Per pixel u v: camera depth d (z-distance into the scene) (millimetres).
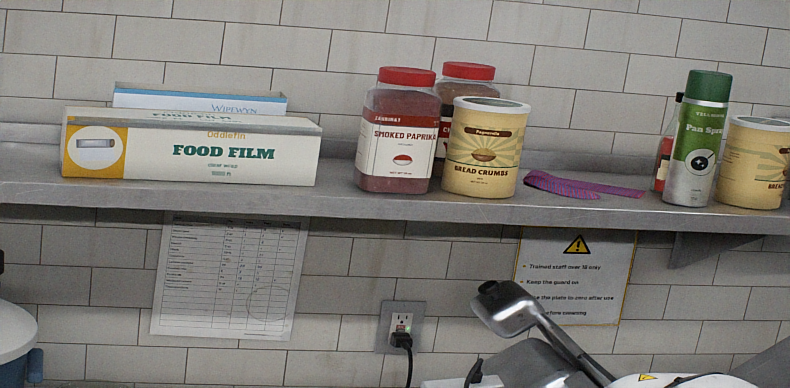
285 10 1952
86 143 1696
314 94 2002
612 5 2061
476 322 2183
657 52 2103
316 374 2149
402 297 2139
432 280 2141
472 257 2144
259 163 1763
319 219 2066
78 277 2010
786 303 2310
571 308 2209
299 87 1994
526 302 1879
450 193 1839
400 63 2016
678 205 1908
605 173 2124
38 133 1912
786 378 1755
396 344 2118
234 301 2074
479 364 1490
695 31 2106
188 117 1752
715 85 1853
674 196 1907
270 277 2075
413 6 1992
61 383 2058
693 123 1872
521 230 2144
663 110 2137
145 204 1690
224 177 1757
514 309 1877
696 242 2166
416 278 2134
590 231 2172
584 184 1997
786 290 2301
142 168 1725
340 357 2149
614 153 2142
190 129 1723
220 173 1754
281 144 1762
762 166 1920
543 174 1997
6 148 1855
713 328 2291
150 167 1727
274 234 2054
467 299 2166
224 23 1938
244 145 1749
